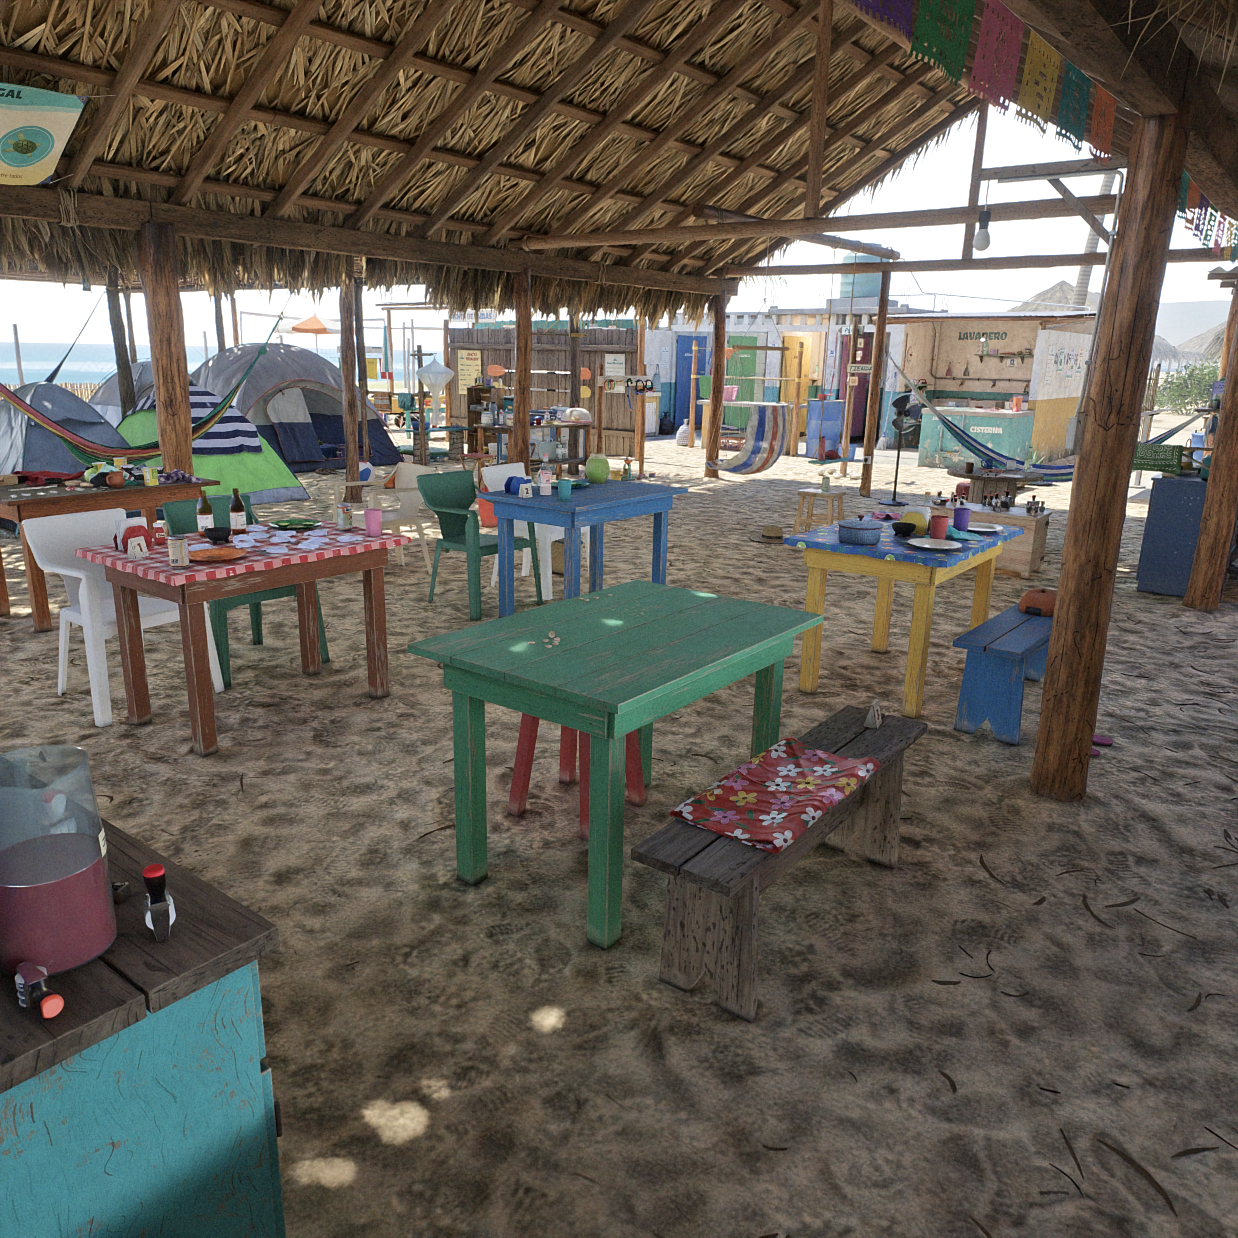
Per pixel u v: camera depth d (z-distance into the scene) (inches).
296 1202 71.69
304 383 502.31
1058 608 133.93
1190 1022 93.35
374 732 159.74
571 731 137.93
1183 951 104.59
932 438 562.96
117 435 346.80
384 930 105.59
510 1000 94.66
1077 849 126.13
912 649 167.90
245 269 299.24
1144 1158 77.39
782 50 312.24
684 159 355.18
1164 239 117.37
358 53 239.47
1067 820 132.89
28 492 209.58
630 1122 80.02
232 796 136.33
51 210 232.76
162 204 252.84
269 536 166.27
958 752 156.56
